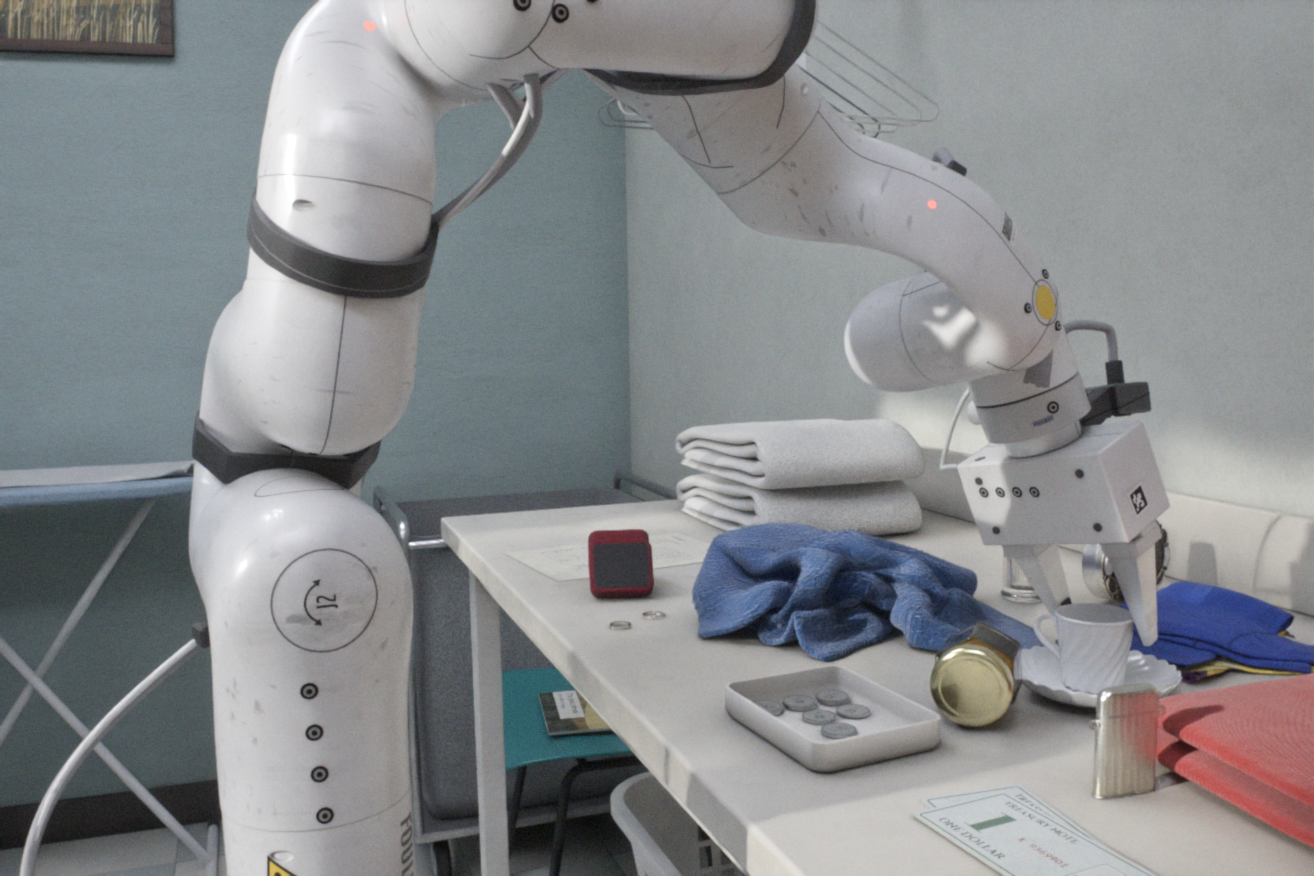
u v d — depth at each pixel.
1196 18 1.115
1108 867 0.551
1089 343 1.295
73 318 2.407
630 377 2.871
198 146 2.463
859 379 1.795
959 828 0.599
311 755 0.513
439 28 0.499
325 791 0.517
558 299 2.790
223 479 0.596
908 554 1.017
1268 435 1.065
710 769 0.693
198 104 2.454
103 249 2.415
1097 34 1.249
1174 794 0.637
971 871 0.556
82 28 2.349
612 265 2.831
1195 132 1.127
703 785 0.677
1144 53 1.185
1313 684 0.709
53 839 2.480
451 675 2.242
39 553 2.427
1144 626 0.772
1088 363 1.298
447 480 2.736
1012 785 0.655
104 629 2.490
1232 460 1.108
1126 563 0.757
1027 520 0.788
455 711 2.253
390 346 0.525
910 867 0.563
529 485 2.810
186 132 2.452
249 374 0.513
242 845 0.524
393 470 2.687
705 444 1.525
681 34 0.508
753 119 0.605
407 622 0.540
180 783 2.579
